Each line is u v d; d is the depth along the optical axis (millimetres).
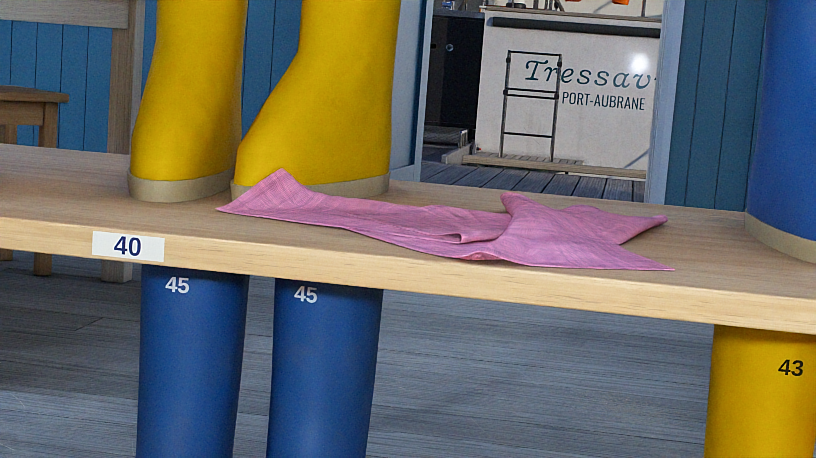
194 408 1189
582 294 827
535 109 8696
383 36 1168
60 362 2483
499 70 8704
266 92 4752
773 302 808
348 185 1125
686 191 4546
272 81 4744
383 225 969
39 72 4887
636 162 8627
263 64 4742
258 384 2434
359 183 1146
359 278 850
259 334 2846
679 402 2541
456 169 7270
